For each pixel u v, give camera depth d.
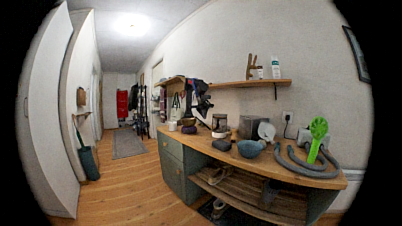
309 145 0.316
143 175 1.195
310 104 0.399
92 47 1.064
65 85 0.483
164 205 0.753
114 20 0.837
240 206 0.396
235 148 0.498
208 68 1.061
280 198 0.350
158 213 0.641
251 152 0.353
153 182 1.087
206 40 1.020
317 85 0.332
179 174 0.749
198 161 0.791
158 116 2.374
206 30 0.991
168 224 0.534
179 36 1.409
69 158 0.533
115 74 3.309
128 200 0.708
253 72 0.711
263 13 0.468
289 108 0.532
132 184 0.972
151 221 0.533
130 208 0.614
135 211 0.597
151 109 2.662
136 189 0.905
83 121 1.085
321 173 0.121
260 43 0.602
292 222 0.150
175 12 1.049
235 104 0.879
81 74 0.887
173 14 1.092
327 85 0.261
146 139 2.670
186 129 0.751
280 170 0.257
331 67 0.192
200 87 0.600
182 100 1.472
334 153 0.208
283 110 0.570
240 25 0.679
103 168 1.108
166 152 0.885
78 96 0.830
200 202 0.818
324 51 0.199
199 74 1.172
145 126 2.649
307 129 0.356
